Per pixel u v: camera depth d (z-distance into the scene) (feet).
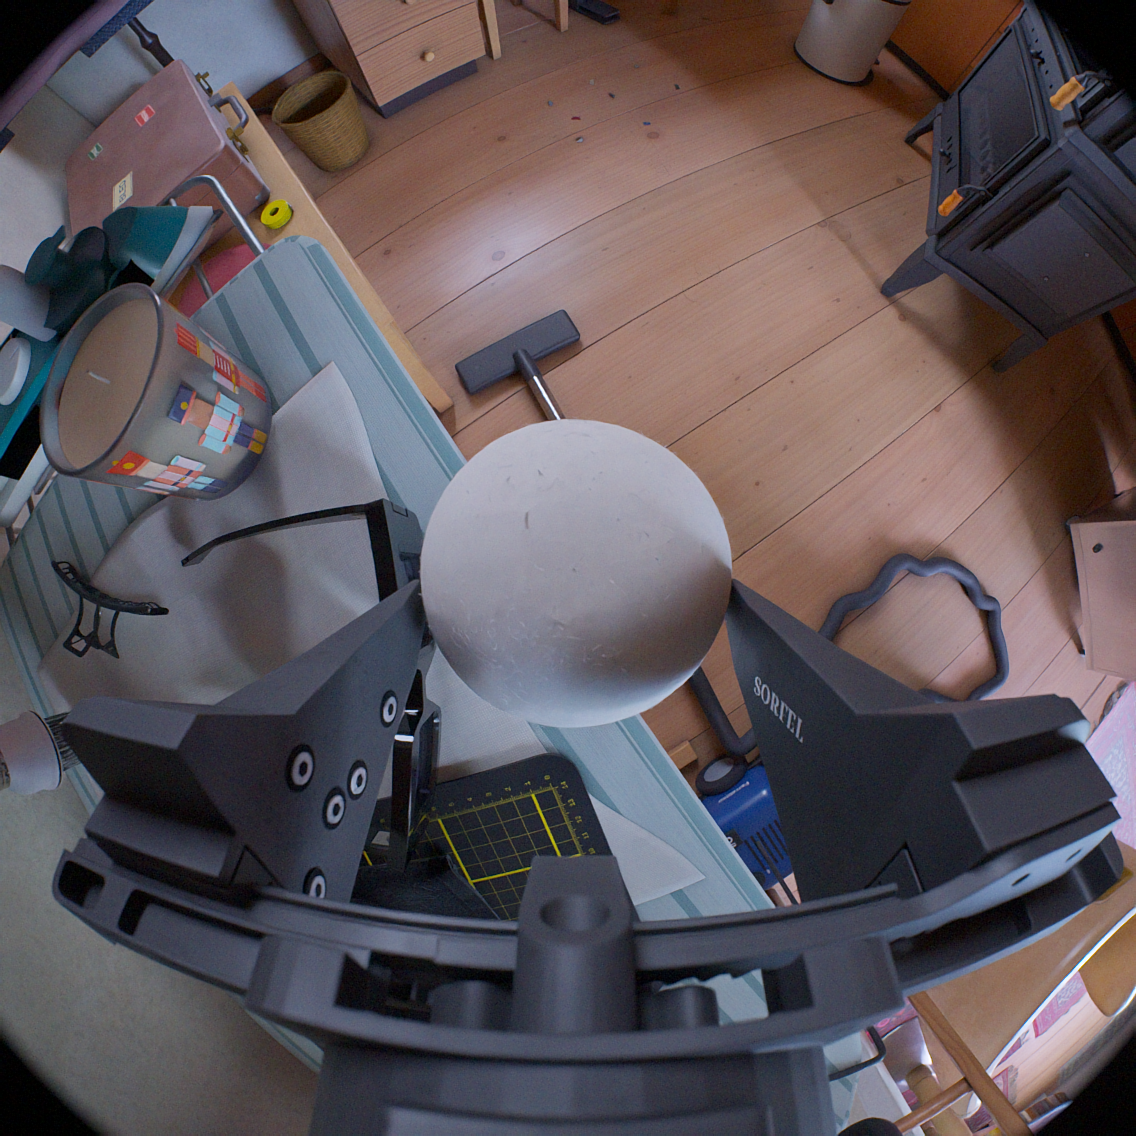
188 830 0.180
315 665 0.285
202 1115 0.521
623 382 3.558
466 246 3.550
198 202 1.725
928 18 2.464
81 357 0.507
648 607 0.315
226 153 1.591
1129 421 3.422
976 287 2.771
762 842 2.968
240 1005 0.827
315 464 0.780
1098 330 3.401
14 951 0.442
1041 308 2.518
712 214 3.499
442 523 0.354
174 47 2.157
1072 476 3.474
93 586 0.798
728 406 3.551
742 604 0.372
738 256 3.507
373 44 2.517
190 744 0.164
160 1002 0.688
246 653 0.793
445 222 3.546
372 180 3.544
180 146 1.548
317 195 3.557
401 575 0.625
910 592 3.552
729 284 3.517
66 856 0.169
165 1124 0.428
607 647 0.317
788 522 3.562
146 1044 0.566
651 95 3.465
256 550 0.787
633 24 3.430
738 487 3.561
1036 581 3.517
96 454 0.497
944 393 3.495
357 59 2.586
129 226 0.640
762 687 0.340
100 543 0.798
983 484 3.509
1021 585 3.522
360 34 2.358
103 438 0.498
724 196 3.490
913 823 0.181
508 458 0.344
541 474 0.325
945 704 0.214
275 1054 0.837
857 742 0.232
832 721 0.256
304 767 0.244
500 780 0.778
